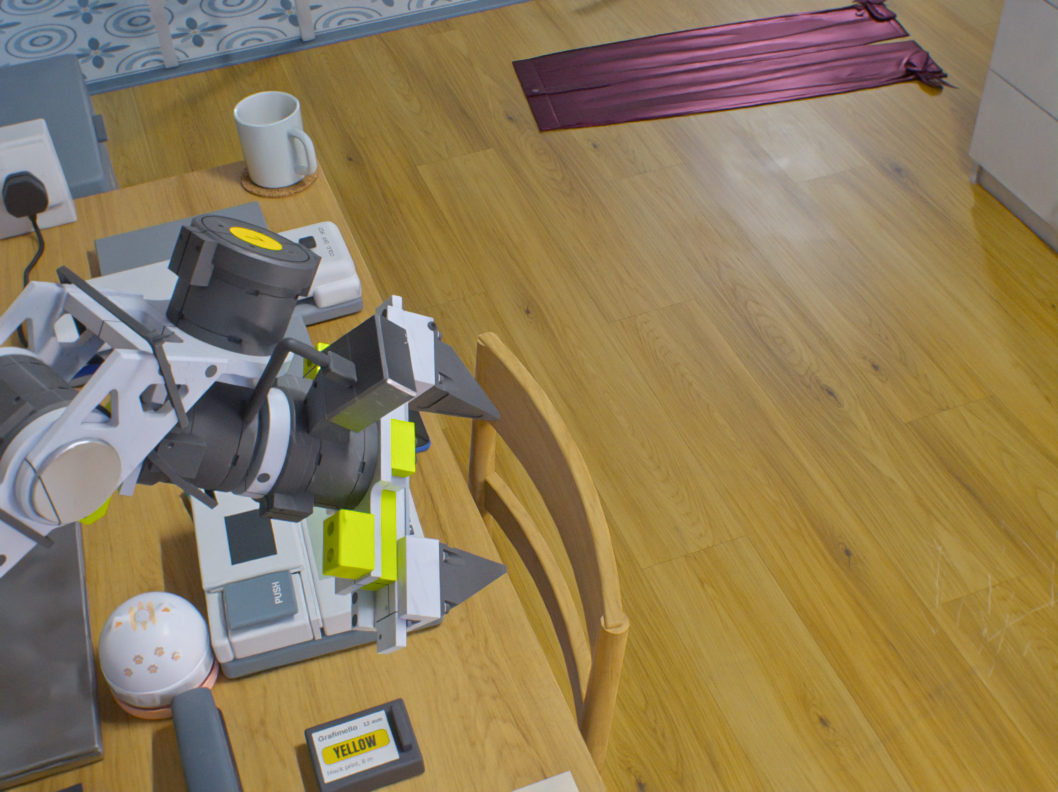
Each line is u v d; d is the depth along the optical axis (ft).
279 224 5.101
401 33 11.229
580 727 3.712
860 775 5.876
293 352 1.908
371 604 2.211
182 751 3.191
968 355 7.890
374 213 9.276
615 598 3.424
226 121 10.295
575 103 10.225
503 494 4.544
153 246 4.903
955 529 6.899
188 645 3.376
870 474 7.215
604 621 3.384
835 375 7.815
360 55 10.977
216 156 9.925
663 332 8.179
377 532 2.143
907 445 7.364
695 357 7.993
